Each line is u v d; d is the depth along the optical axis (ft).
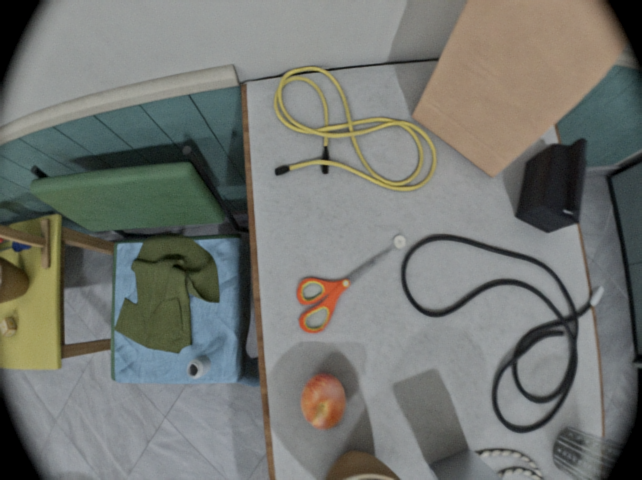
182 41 1.592
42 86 1.614
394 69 1.910
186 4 1.386
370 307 1.691
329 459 1.571
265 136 1.840
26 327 2.991
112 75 1.704
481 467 1.373
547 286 1.707
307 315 1.662
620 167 4.681
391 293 1.702
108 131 2.172
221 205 2.803
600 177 4.988
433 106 1.675
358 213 1.770
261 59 1.826
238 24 1.558
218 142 2.611
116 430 4.358
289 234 1.751
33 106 1.742
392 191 1.790
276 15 1.544
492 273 1.719
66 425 4.347
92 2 1.237
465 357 1.650
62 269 3.336
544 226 1.693
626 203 4.512
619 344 4.544
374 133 1.844
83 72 1.621
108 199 2.276
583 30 0.939
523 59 1.158
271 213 1.769
